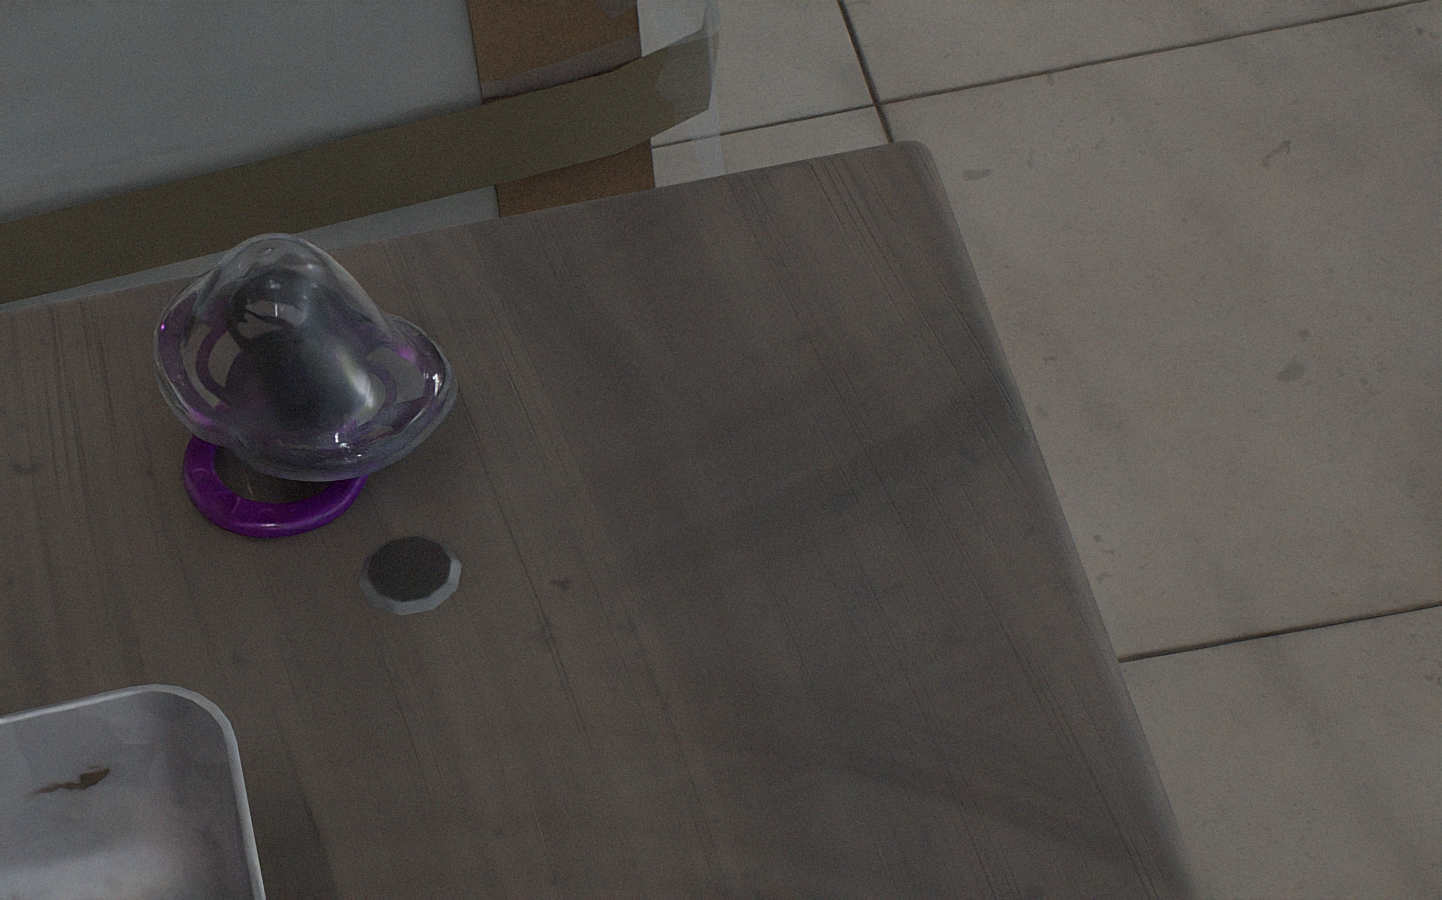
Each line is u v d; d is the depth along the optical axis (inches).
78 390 18.61
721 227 18.58
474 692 16.61
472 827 16.04
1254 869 53.76
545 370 18.07
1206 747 55.55
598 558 17.07
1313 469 59.25
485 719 16.48
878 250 18.24
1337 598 57.19
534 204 55.93
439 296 18.61
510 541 17.26
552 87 53.95
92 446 18.29
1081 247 64.04
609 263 18.55
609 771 16.12
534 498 17.44
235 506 17.64
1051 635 16.21
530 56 53.39
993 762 15.76
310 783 16.40
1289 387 60.67
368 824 16.17
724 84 69.13
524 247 18.76
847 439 17.33
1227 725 55.78
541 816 16.01
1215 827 54.44
